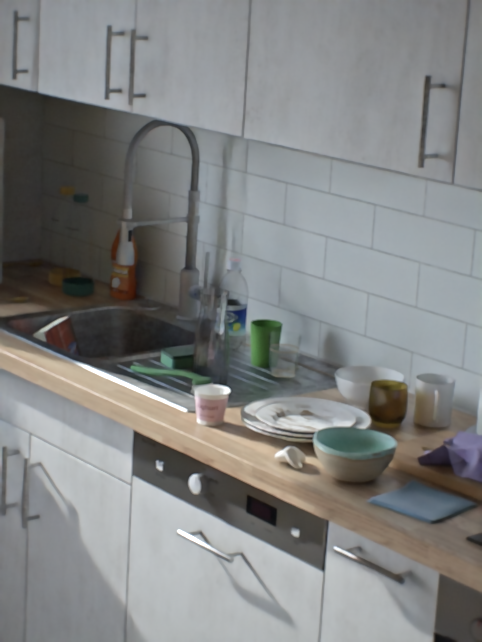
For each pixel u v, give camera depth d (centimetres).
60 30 392.8
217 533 324.6
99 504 356.6
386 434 306.3
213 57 348.8
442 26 296.9
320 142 325.7
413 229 353.8
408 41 303.9
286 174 384.1
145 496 342.6
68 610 371.5
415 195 352.2
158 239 426.3
